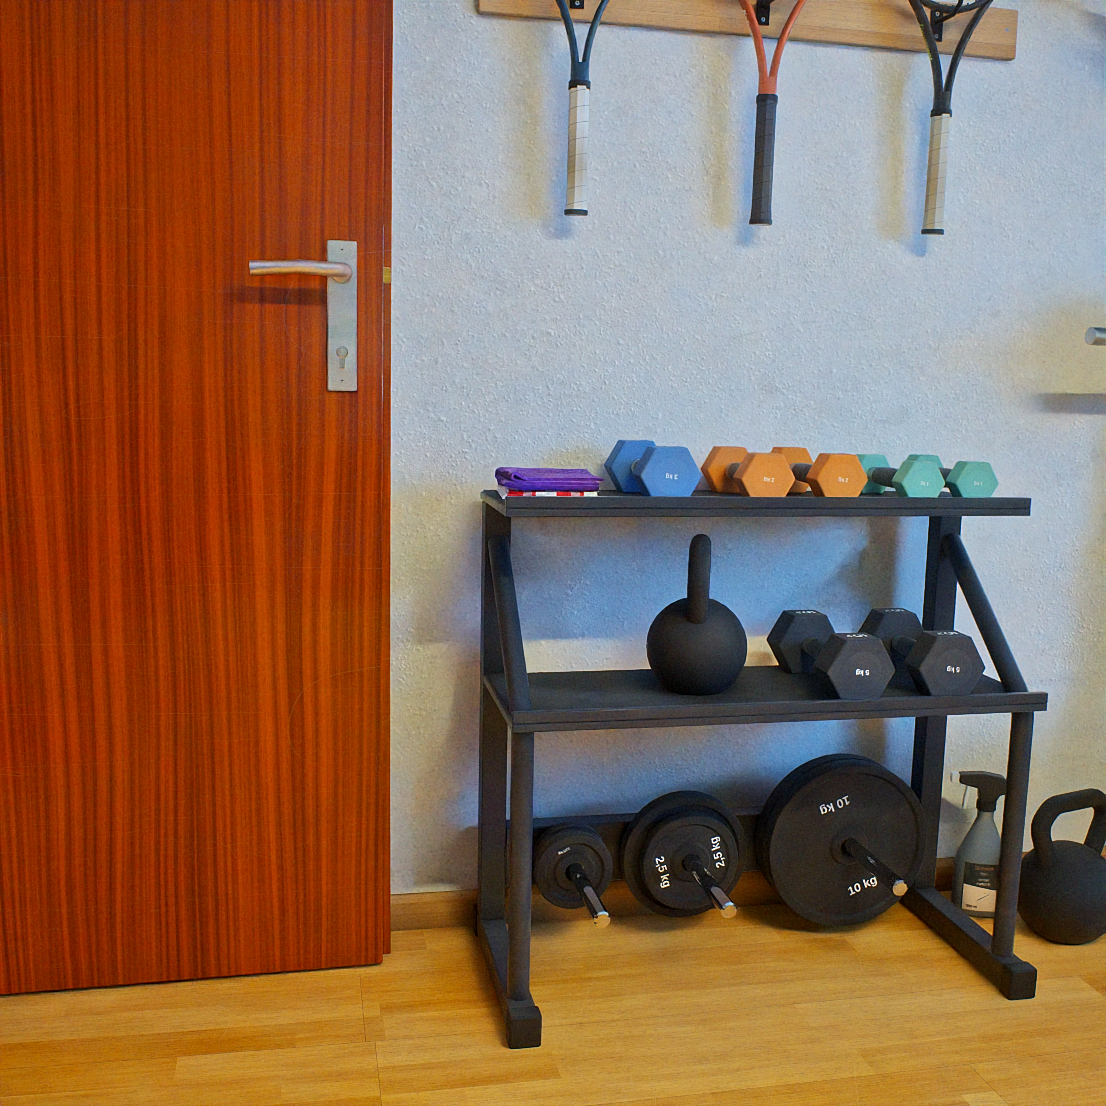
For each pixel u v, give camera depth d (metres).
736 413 1.943
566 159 1.830
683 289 1.896
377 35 1.623
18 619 1.624
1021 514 1.760
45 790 1.665
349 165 1.639
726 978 1.809
